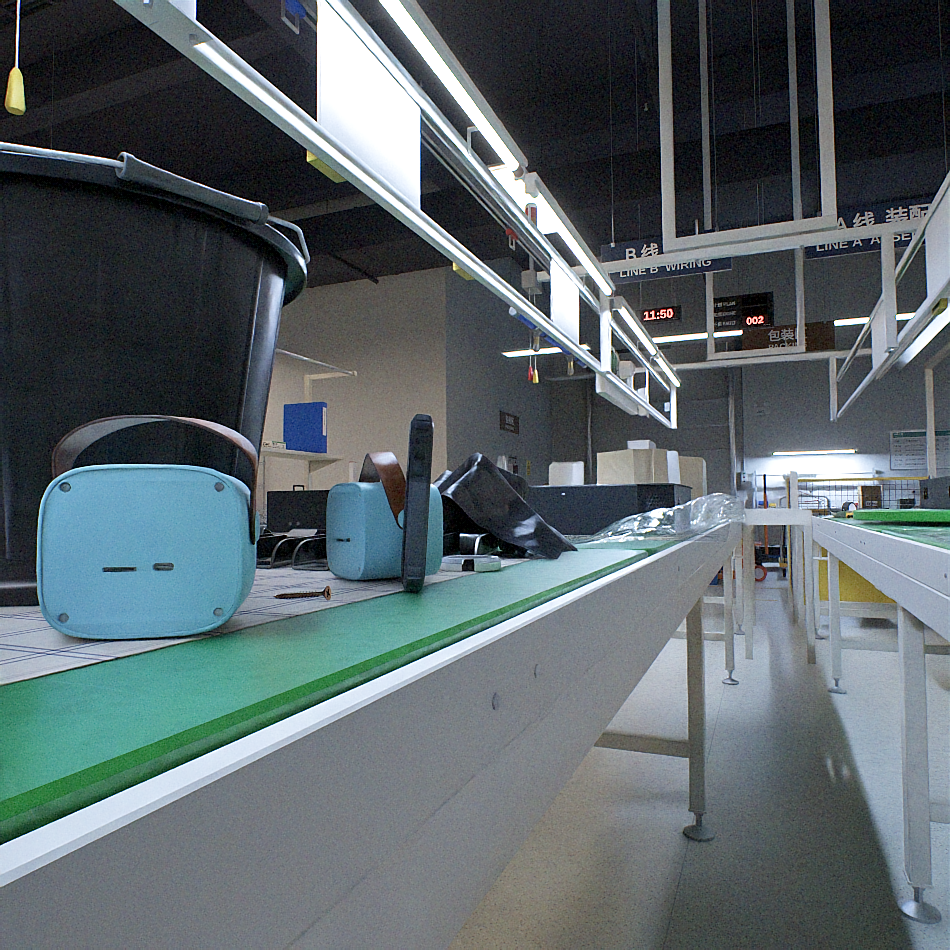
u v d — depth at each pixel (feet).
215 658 0.944
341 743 0.755
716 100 22.993
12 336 1.369
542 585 1.785
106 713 0.692
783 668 11.941
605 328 10.307
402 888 0.870
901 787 6.878
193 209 1.520
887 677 11.243
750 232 9.555
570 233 7.848
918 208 14.193
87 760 0.562
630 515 4.377
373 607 1.416
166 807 0.535
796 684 10.872
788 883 5.156
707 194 17.711
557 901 4.955
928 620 3.527
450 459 28.654
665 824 6.141
